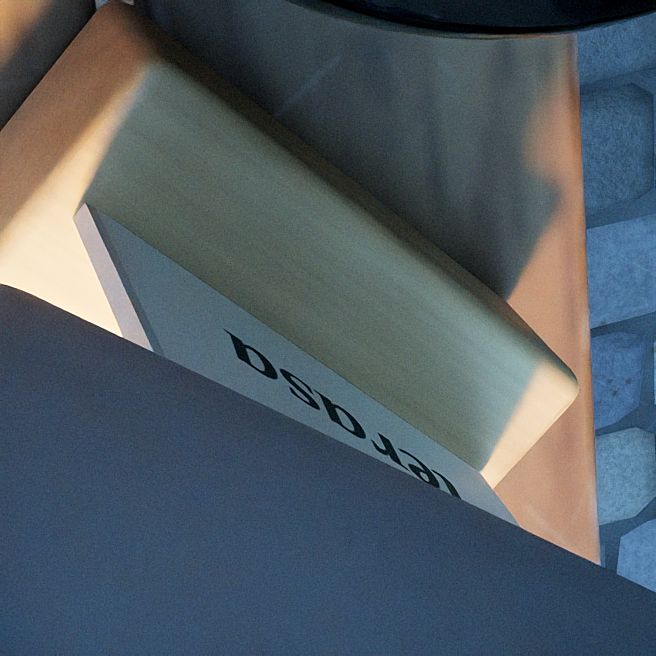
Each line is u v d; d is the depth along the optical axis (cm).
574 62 21.5
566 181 22.3
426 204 21.8
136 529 5.1
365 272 18.7
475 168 21.7
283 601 5.2
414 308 19.1
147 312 14.8
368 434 17.5
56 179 17.0
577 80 21.7
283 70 20.1
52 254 17.3
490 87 21.2
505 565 6.8
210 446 6.3
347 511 6.4
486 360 19.8
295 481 6.4
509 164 21.9
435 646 5.5
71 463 5.4
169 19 19.4
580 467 25.0
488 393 20.1
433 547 6.5
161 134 17.0
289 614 5.1
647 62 106.3
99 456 5.5
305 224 18.1
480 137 21.5
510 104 21.4
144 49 16.9
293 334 18.8
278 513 5.9
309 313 18.7
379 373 19.4
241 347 16.5
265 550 5.5
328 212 18.1
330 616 5.3
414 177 21.5
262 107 20.3
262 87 20.2
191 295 16.9
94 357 6.8
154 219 17.5
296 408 16.0
